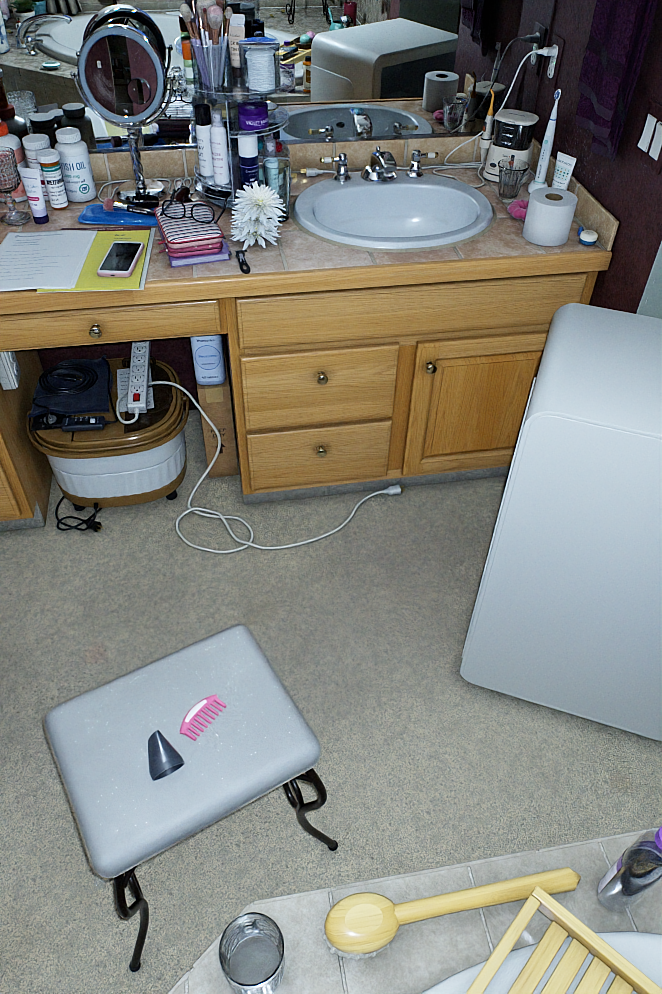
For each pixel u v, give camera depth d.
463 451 2.170
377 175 1.981
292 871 1.526
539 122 2.050
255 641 1.358
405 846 1.565
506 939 0.942
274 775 1.180
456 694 1.824
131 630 1.941
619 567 1.403
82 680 1.833
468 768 1.690
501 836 1.583
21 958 1.405
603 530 1.354
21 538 2.162
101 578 2.062
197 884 1.505
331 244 1.761
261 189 1.685
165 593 2.029
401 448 2.135
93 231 1.771
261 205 1.666
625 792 1.655
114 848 1.088
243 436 2.002
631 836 1.111
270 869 1.528
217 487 2.328
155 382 2.167
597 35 1.570
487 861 1.083
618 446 1.222
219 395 2.135
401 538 2.188
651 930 1.021
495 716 1.783
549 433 1.251
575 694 1.718
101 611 1.982
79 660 1.874
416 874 1.069
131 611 1.984
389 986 0.969
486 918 1.028
